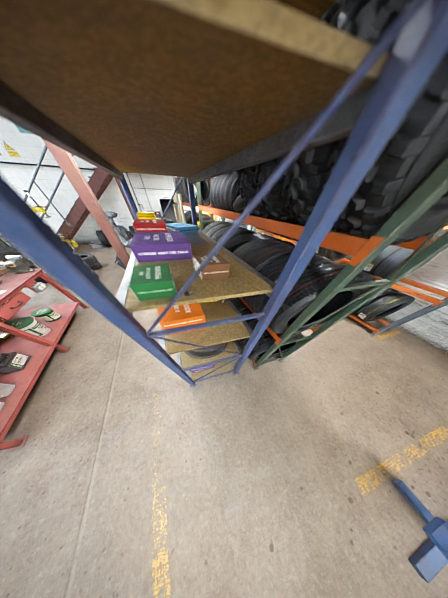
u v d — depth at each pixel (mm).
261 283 497
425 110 222
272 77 169
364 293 688
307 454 1072
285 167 193
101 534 792
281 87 184
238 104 220
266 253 894
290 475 987
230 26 122
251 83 179
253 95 200
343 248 456
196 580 705
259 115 246
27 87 203
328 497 918
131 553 753
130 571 717
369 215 357
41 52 151
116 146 438
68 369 1522
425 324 1968
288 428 1191
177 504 878
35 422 1165
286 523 839
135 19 119
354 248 430
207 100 214
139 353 1706
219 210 1273
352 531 826
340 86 178
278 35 130
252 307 985
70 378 1449
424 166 272
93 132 344
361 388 1471
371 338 2029
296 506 887
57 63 163
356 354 1803
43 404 1265
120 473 967
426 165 272
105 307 294
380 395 1423
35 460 1000
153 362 1620
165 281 358
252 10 119
